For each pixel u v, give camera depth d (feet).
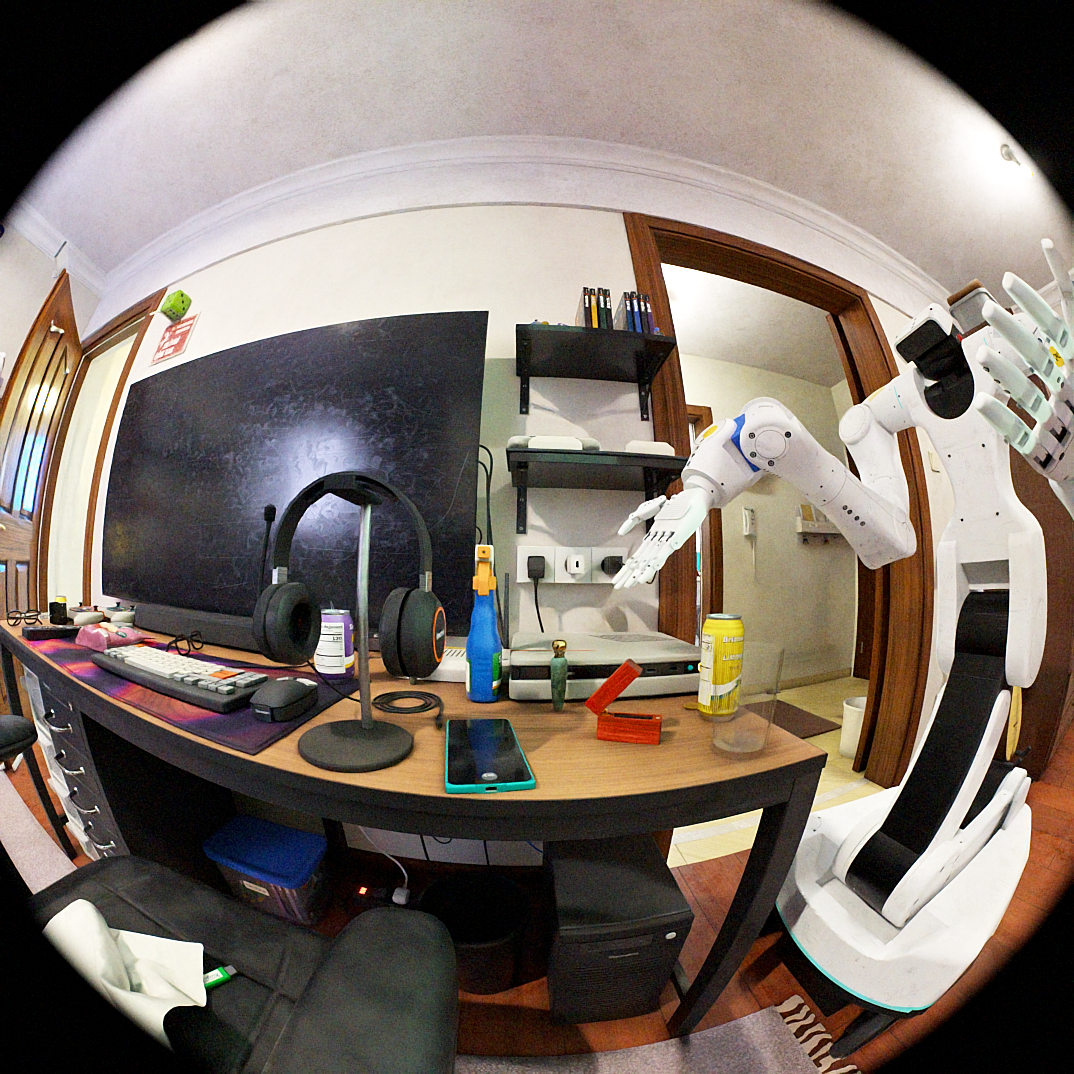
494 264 2.991
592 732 1.278
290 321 2.859
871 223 2.828
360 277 2.928
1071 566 1.227
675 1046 0.598
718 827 3.114
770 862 0.825
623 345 2.379
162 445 2.380
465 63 1.536
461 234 3.019
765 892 0.811
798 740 0.997
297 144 2.201
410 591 1.133
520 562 2.623
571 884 1.365
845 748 3.974
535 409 2.871
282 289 2.891
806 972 0.774
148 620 1.957
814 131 1.688
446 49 1.265
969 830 0.631
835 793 3.131
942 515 3.052
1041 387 1.366
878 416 1.646
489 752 1.045
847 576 8.067
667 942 1.010
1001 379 0.201
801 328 6.330
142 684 0.975
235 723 0.971
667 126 2.443
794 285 3.493
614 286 3.022
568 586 2.768
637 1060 0.537
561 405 2.883
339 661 1.640
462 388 2.524
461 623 2.451
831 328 3.995
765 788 0.849
